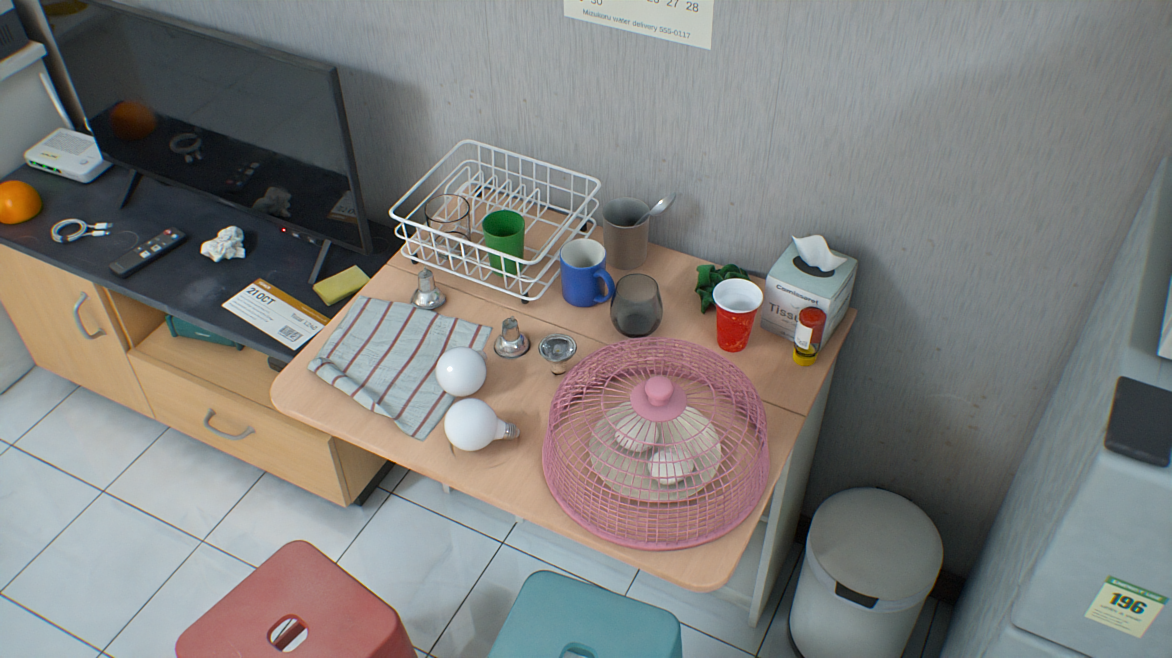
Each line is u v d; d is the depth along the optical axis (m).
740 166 1.765
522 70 1.851
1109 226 1.525
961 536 2.102
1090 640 1.214
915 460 2.023
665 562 1.466
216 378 2.291
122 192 2.314
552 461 1.522
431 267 1.903
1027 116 1.476
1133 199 1.482
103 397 2.650
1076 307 1.638
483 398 1.681
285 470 2.356
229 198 2.213
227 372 2.303
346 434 1.631
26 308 2.446
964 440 1.930
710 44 1.639
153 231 2.257
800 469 1.976
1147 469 1.025
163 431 2.571
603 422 1.622
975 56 1.455
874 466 2.088
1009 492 1.868
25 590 2.260
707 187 1.827
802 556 2.314
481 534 2.357
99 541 2.348
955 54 1.466
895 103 1.557
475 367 1.639
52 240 2.237
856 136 1.624
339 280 2.120
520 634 1.695
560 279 1.879
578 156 1.922
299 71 1.852
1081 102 1.427
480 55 1.874
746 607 2.211
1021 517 1.530
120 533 2.362
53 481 2.465
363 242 2.093
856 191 1.689
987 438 1.901
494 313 1.818
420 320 1.803
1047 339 1.702
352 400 1.679
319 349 1.759
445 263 1.910
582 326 1.794
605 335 1.779
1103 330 1.357
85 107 2.245
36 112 2.480
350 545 2.338
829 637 2.006
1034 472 1.573
